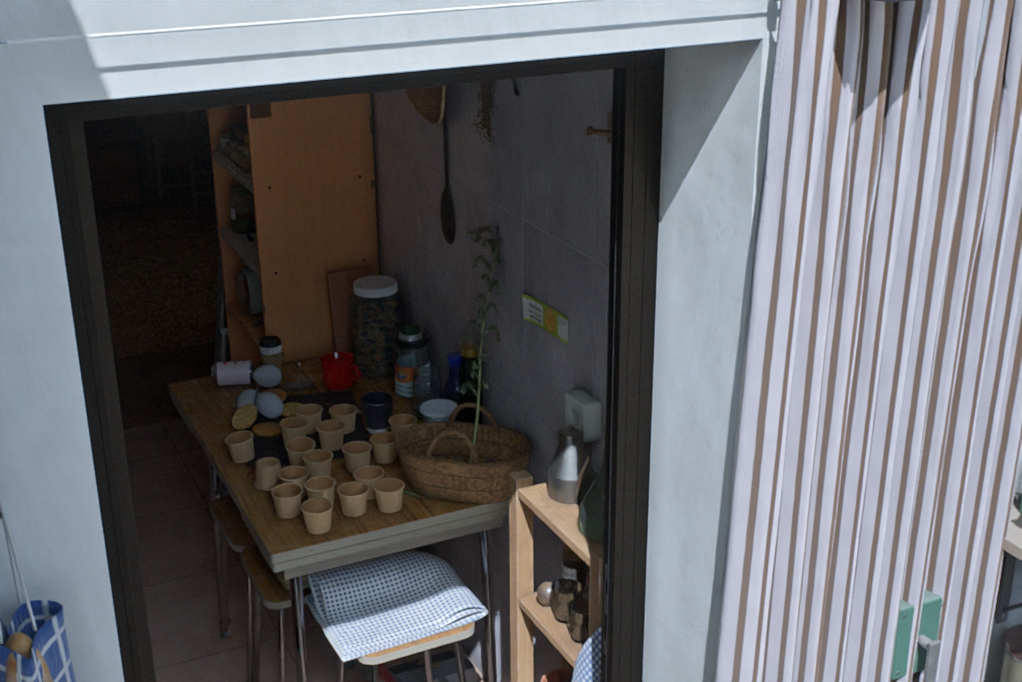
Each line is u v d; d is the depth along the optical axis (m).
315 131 3.667
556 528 2.629
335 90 1.744
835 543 2.031
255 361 4.349
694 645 2.166
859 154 1.755
